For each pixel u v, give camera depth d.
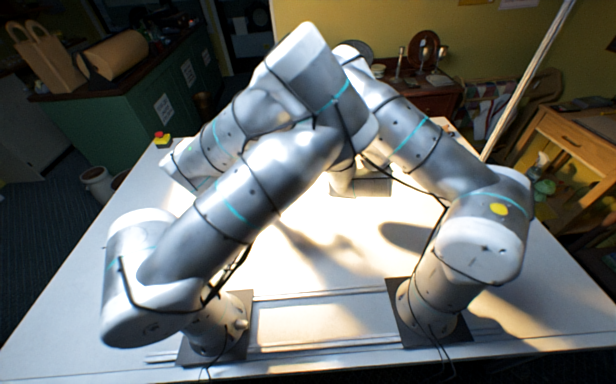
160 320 0.338
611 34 1.472
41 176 2.499
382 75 1.655
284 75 0.294
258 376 0.640
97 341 0.689
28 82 2.794
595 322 0.653
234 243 0.334
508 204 0.388
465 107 1.949
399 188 1.049
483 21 1.637
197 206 0.332
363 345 0.642
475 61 1.818
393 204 0.987
